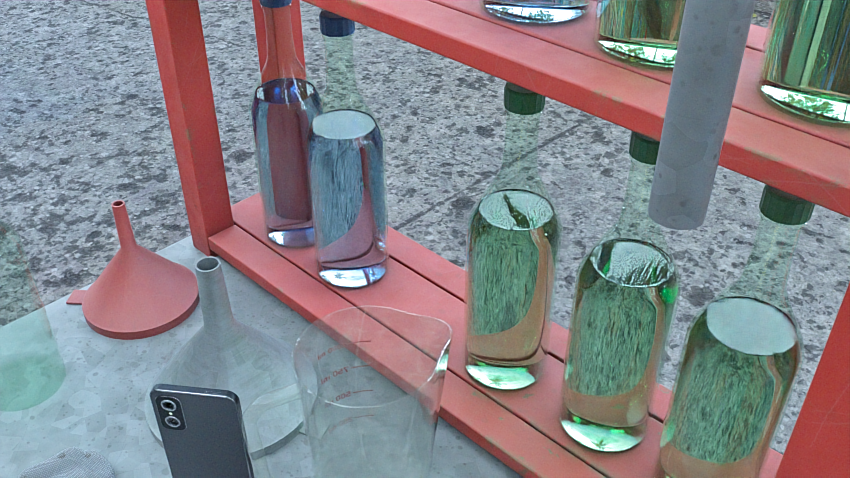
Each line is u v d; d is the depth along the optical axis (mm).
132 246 912
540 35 574
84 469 737
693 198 351
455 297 924
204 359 774
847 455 487
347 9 638
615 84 512
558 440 755
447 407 787
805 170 432
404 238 1006
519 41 565
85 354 893
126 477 763
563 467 730
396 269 957
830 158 440
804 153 444
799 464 515
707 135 334
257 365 789
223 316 766
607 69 529
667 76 520
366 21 628
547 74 526
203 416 662
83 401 838
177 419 666
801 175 434
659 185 356
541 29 581
